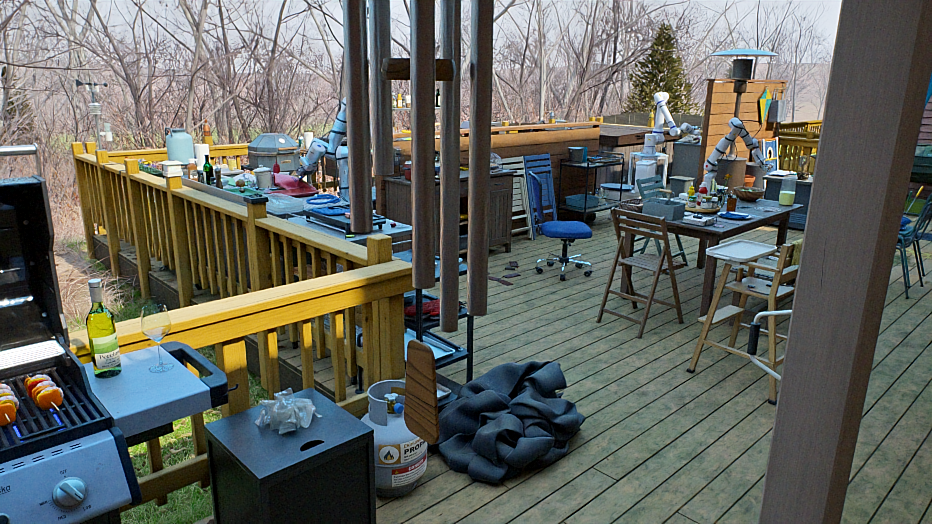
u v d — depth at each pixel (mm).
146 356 2098
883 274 1301
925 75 1207
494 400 3079
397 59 451
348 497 2369
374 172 523
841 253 1282
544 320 4847
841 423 1341
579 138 7828
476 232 490
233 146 7974
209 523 2599
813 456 1395
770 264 4759
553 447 3069
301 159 4724
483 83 460
